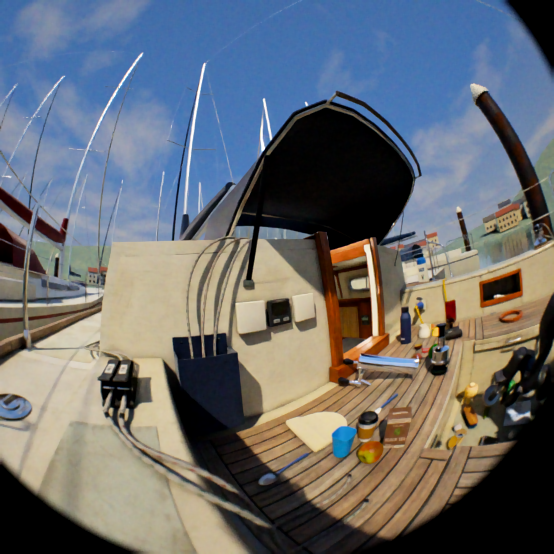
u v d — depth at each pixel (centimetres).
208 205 334.6
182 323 60.1
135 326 52.2
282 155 97.8
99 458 6.6
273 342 73.3
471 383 34.0
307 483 18.2
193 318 62.5
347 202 166.2
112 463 6.8
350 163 111.2
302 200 161.0
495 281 66.8
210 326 64.3
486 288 74.2
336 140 90.9
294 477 21.5
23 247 148.3
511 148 70.8
